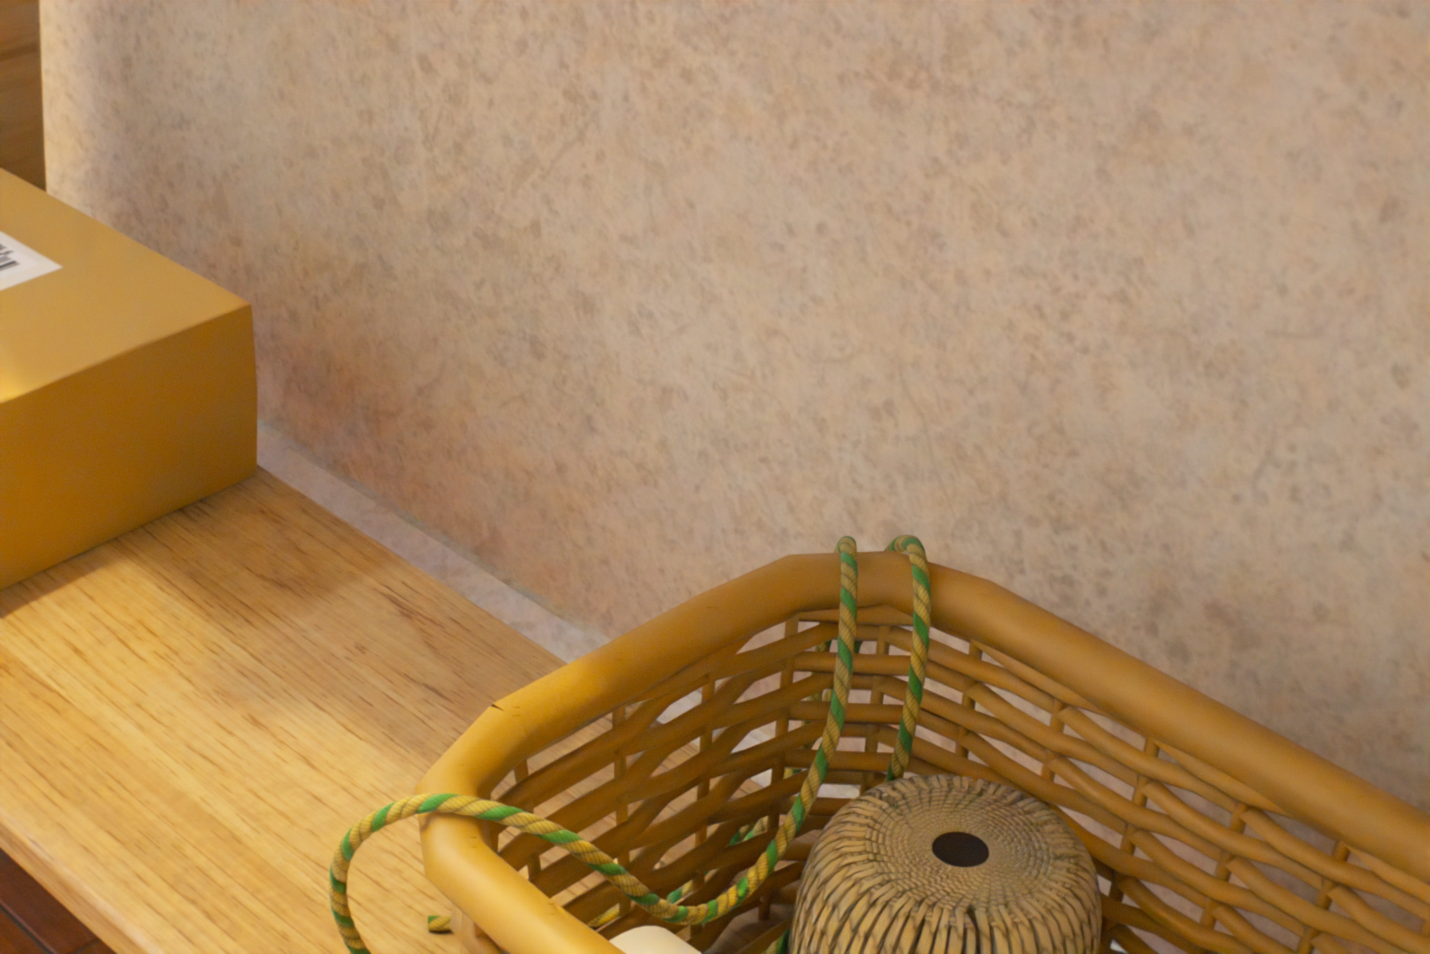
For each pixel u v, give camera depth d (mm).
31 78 902
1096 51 608
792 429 740
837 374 718
